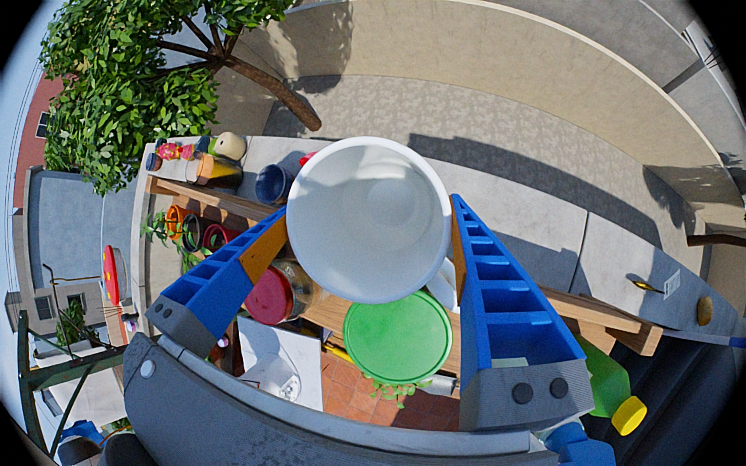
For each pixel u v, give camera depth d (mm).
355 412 1547
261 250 99
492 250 72
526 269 365
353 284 128
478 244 73
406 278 122
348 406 1564
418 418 1397
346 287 123
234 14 1084
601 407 105
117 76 820
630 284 273
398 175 199
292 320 702
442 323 207
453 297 112
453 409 1321
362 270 148
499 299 55
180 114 1235
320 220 148
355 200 206
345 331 235
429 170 92
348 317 234
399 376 220
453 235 91
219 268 81
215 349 1335
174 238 384
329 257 140
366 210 216
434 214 148
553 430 85
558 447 69
